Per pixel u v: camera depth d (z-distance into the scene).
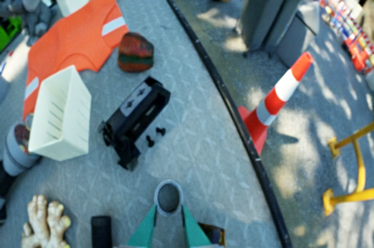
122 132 0.213
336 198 0.977
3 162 0.156
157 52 0.344
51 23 0.422
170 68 0.327
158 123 0.280
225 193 0.241
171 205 0.231
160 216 0.224
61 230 0.181
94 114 0.280
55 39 0.353
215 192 0.241
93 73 0.319
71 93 0.210
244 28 1.581
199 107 0.295
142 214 0.223
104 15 0.391
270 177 1.209
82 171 0.239
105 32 0.368
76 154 0.239
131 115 0.212
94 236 0.172
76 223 0.205
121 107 0.213
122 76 0.316
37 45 0.331
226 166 0.257
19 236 0.167
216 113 0.293
